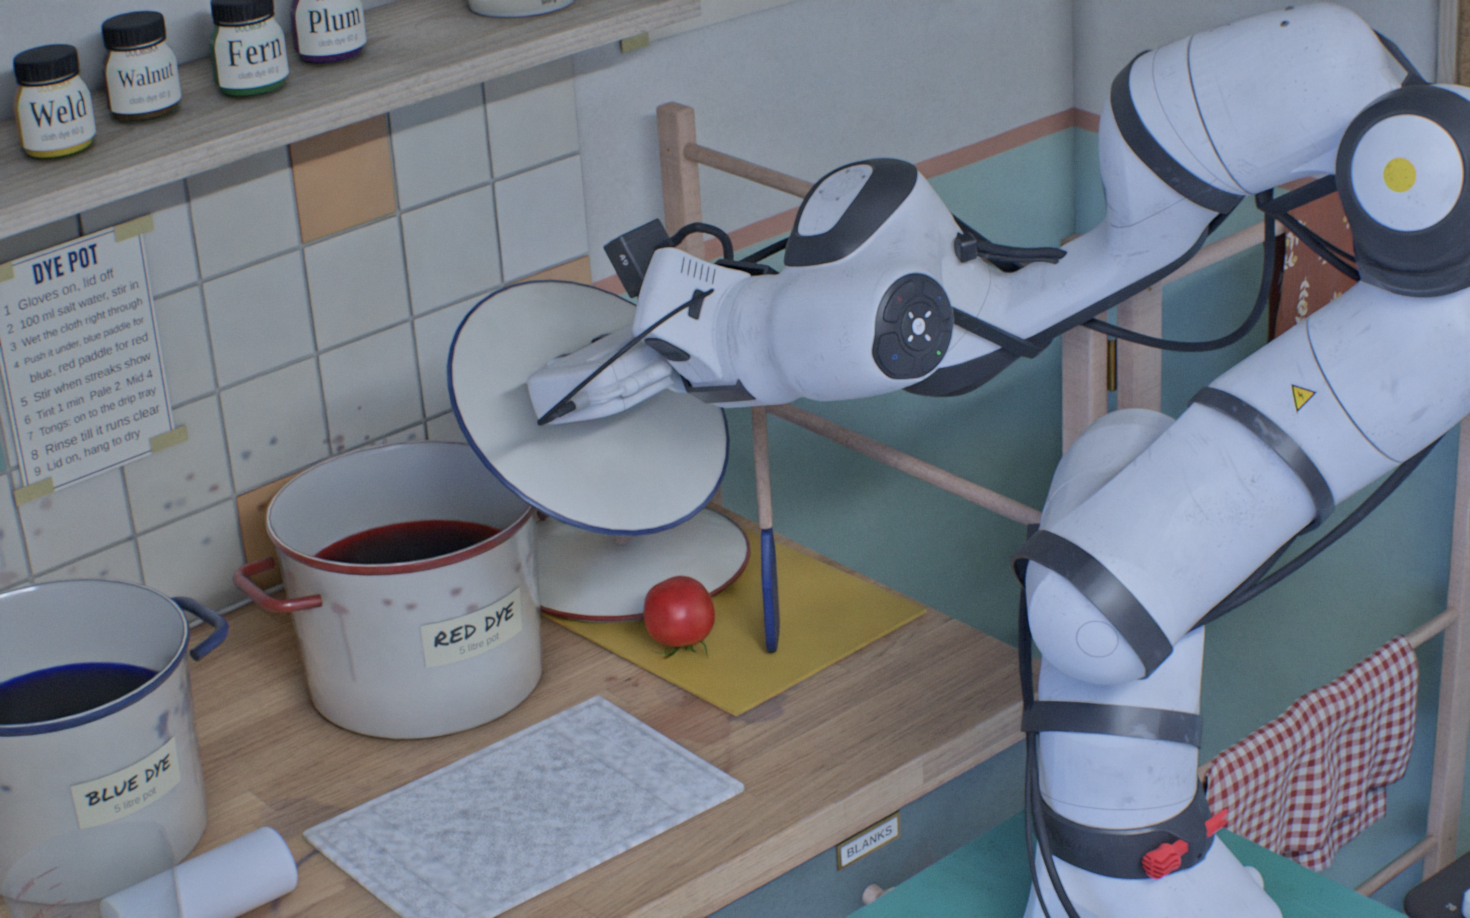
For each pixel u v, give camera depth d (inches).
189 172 75.04
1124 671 63.41
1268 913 69.60
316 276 88.41
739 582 89.72
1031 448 117.72
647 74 95.91
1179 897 68.74
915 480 113.06
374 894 74.47
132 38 75.97
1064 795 69.03
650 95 96.33
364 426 91.82
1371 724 96.87
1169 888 68.81
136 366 84.57
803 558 91.00
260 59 77.99
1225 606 66.34
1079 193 114.00
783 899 78.83
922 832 82.38
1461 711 102.63
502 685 82.47
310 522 85.11
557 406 67.17
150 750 73.90
